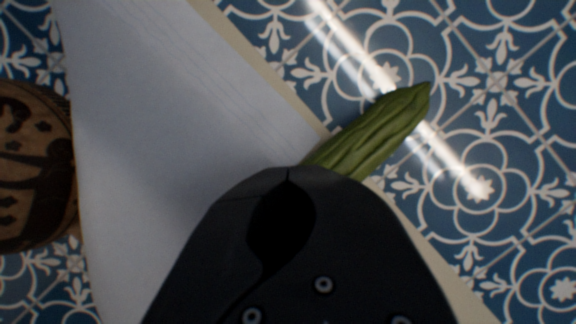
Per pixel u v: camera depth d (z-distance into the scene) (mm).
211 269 62
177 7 177
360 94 184
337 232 70
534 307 206
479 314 208
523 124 185
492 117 185
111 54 145
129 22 179
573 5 173
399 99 156
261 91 183
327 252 64
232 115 187
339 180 103
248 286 57
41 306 216
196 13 177
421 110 158
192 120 153
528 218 195
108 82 148
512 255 200
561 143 186
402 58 180
